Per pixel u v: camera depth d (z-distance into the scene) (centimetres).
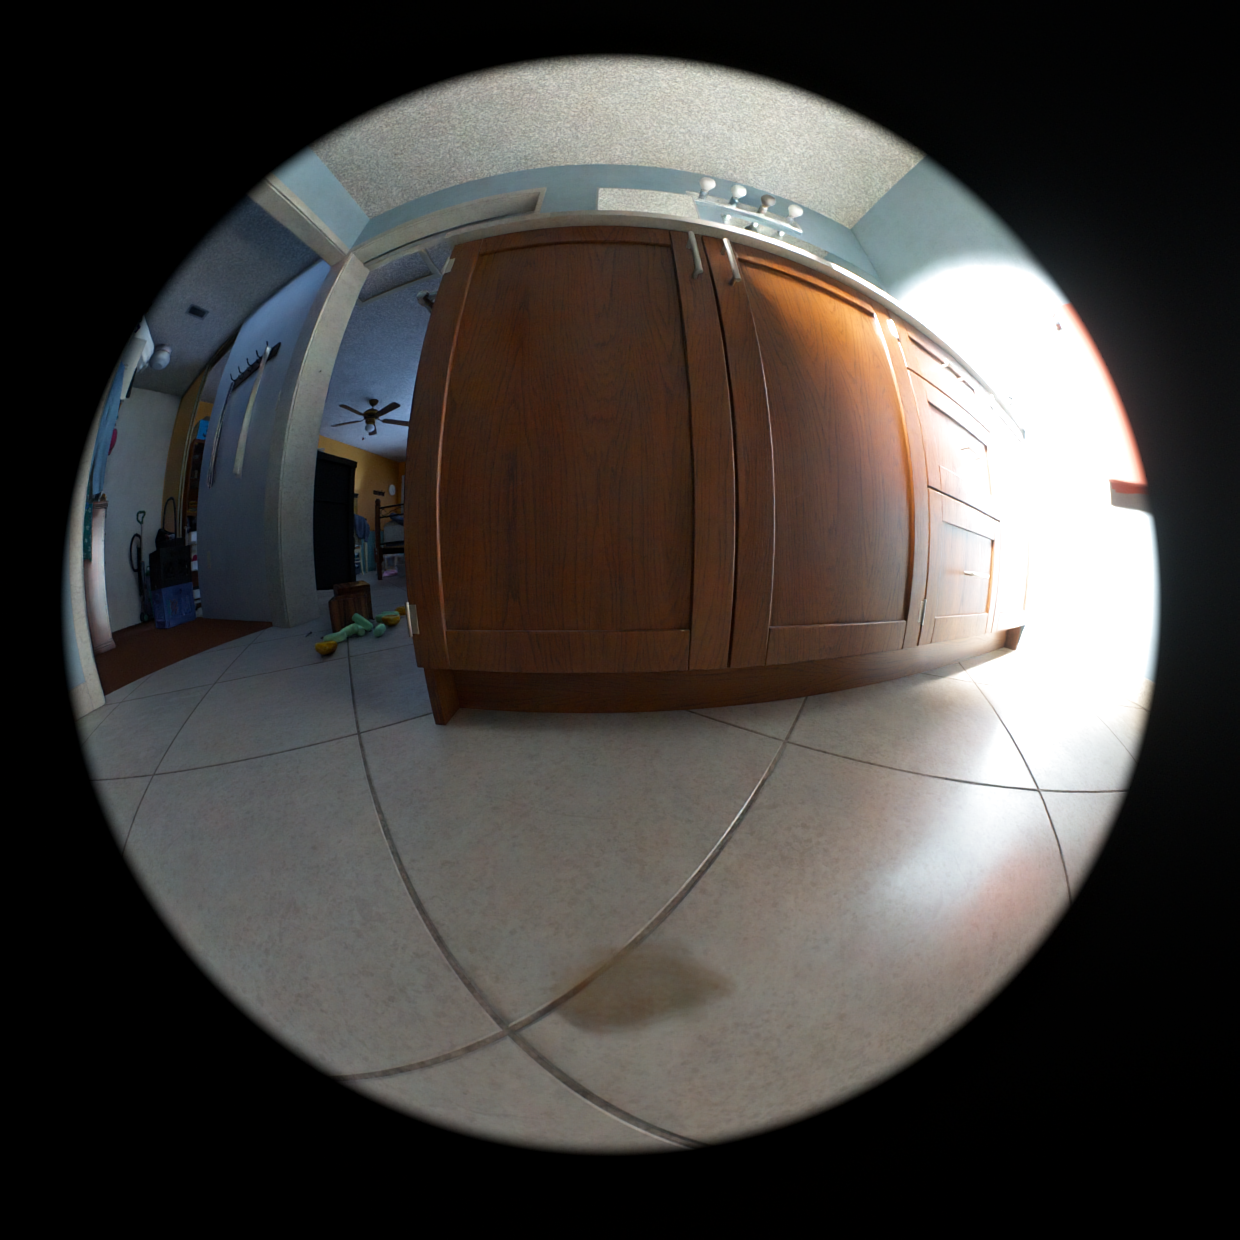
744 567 37.2
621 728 44.5
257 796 16.4
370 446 450.2
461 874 18.5
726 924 14.3
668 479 35.7
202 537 83.7
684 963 11.5
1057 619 27.9
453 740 38.9
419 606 36.9
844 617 39.8
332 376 201.8
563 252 27.8
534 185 52.7
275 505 78.7
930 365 30.5
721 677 48.5
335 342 79.9
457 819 24.9
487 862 20.4
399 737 37.4
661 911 16.4
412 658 69.7
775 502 36.5
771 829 23.3
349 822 20.1
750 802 27.7
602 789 31.6
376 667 61.8
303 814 18.1
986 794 14.1
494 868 19.9
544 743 40.3
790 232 60.6
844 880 14.9
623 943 13.6
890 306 27.1
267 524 81.4
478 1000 7.5
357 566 421.3
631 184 54.8
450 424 33.3
